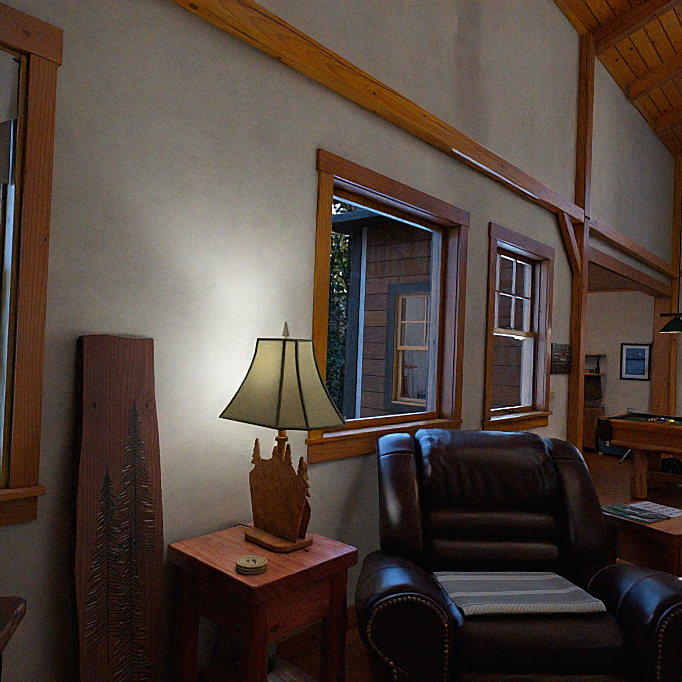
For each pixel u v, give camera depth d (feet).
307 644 8.441
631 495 18.956
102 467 5.803
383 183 9.566
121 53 6.134
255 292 7.612
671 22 17.404
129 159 6.228
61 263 5.707
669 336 26.268
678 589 6.389
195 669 6.520
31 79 5.401
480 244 12.346
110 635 5.709
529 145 14.170
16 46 5.290
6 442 5.361
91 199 5.922
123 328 6.216
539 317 15.288
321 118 8.505
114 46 6.074
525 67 13.898
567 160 16.149
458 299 11.565
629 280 21.372
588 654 6.335
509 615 6.601
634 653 6.422
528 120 14.094
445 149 10.978
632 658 6.537
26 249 5.398
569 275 16.457
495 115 12.753
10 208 5.428
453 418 11.544
